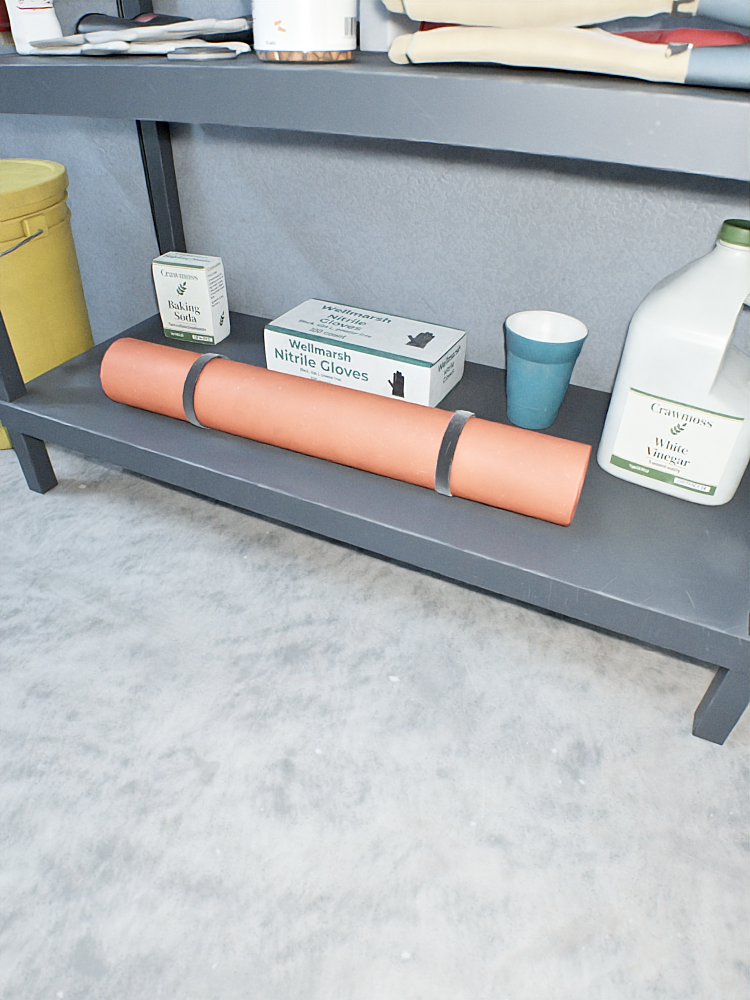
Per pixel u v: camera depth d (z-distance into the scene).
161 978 0.457
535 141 0.395
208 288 0.908
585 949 0.477
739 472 0.643
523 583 0.603
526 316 0.772
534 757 0.607
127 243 1.087
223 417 0.717
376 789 0.580
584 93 0.369
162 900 0.501
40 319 0.923
